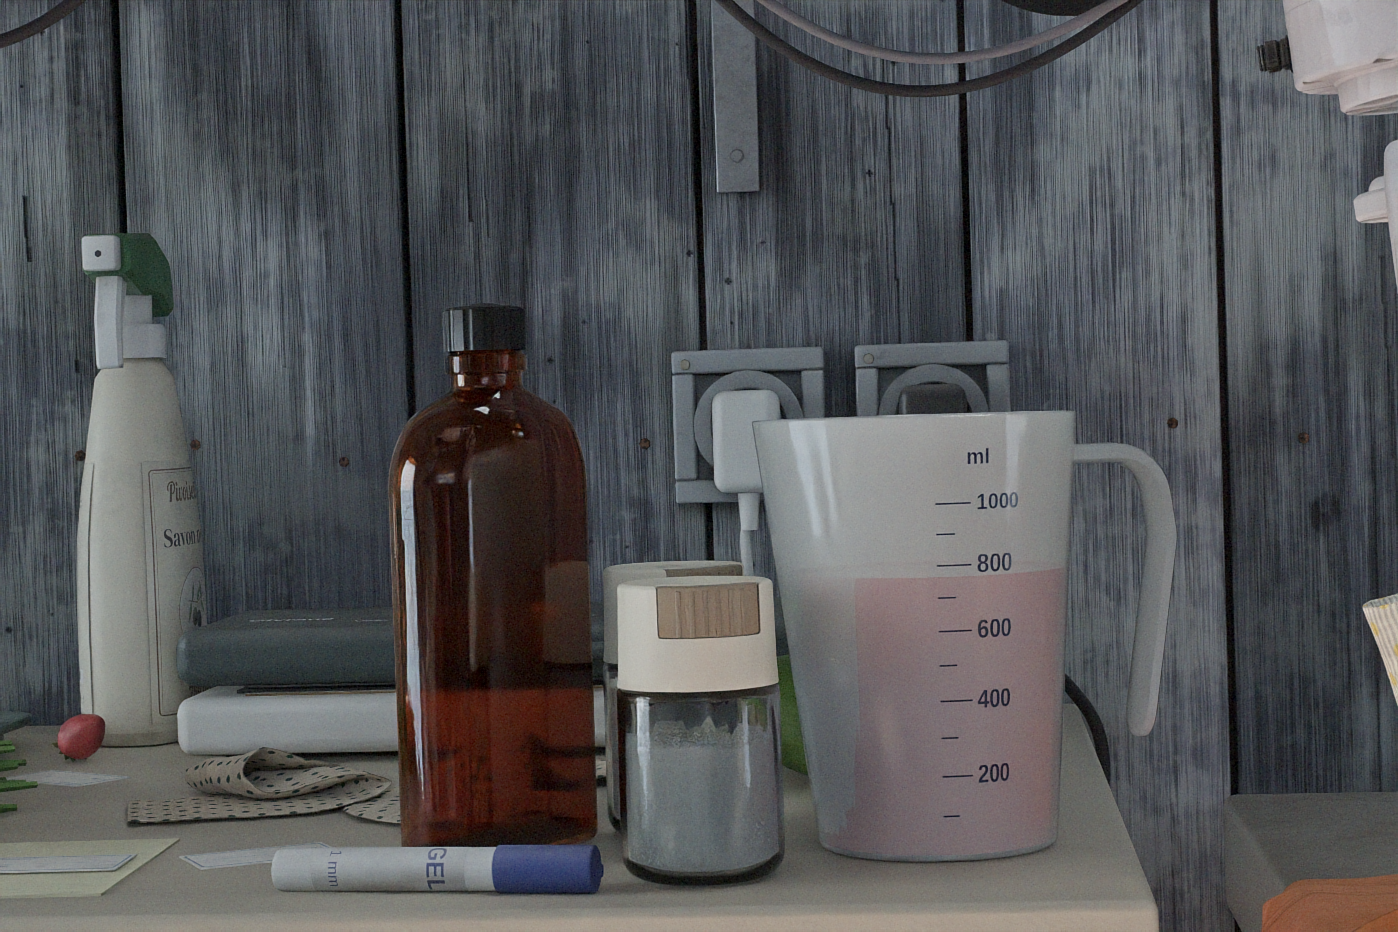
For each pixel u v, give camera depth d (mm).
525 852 972
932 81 1521
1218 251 1530
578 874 965
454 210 1547
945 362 1476
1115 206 1513
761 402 1456
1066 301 1517
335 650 1352
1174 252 1511
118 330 1442
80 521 1458
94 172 1565
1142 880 965
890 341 1527
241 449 1561
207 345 1561
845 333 1529
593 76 1538
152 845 1108
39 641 1576
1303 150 1504
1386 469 1505
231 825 1162
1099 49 1511
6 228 1571
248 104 1555
